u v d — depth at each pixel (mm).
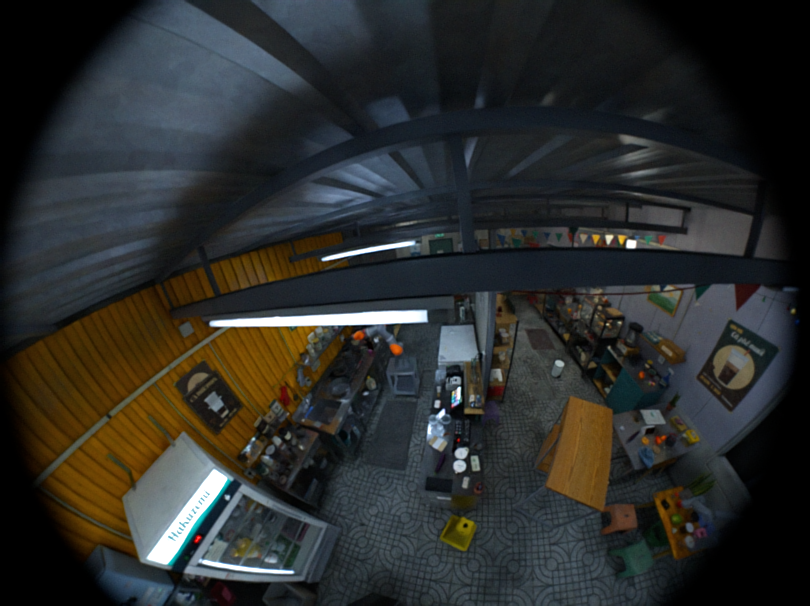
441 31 85
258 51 64
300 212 951
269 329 1978
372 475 2067
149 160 111
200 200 319
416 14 67
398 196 987
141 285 773
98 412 382
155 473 496
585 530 818
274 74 96
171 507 371
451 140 256
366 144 284
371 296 433
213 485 595
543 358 3244
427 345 4525
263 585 740
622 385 1621
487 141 377
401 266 383
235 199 424
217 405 1252
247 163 268
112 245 216
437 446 1537
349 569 1033
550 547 843
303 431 1888
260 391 1763
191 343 1123
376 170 570
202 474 577
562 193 1186
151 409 730
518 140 363
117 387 532
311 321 531
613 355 1880
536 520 1130
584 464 911
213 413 1197
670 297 1117
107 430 399
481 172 726
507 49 88
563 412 1495
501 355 2392
